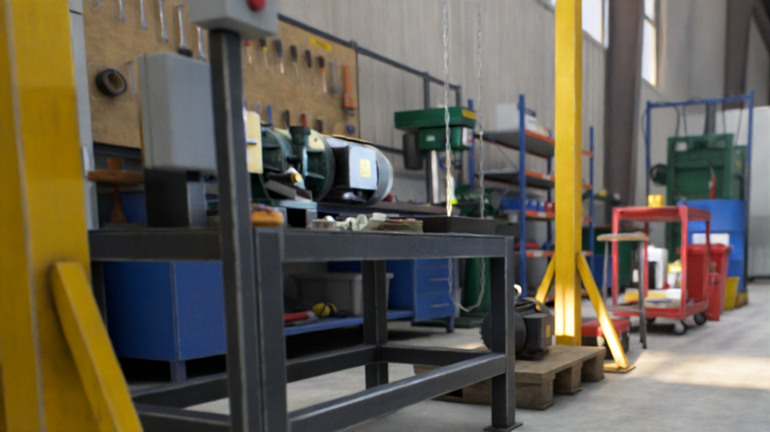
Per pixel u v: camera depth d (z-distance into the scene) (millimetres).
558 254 3364
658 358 3703
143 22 3371
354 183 1887
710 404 2615
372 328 2413
